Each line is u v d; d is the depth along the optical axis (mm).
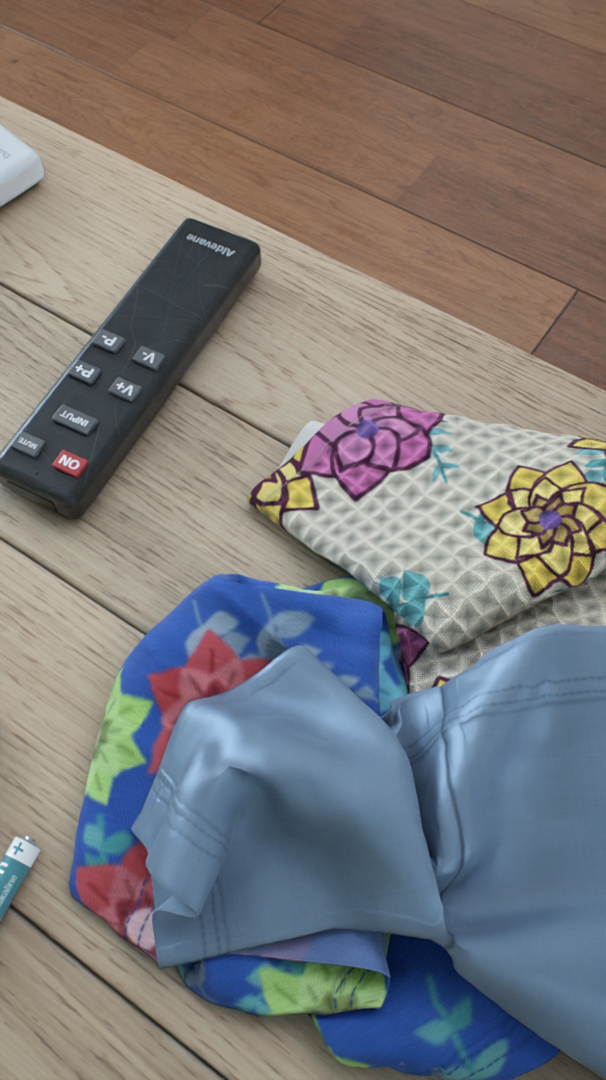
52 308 479
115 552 410
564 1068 315
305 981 319
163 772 339
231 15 1278
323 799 311
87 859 339
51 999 326
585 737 338
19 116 549
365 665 358
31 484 408
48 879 345
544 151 1142
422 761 342
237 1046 319
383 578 373
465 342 465
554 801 334
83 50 1245
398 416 420
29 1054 318
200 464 432
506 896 323
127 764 347
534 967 295
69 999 326
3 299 481
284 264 491
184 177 1126
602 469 375
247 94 1199
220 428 441
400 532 384
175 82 1212
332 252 1065
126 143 1156
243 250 468
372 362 459
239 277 464
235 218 507
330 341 466
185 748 336
